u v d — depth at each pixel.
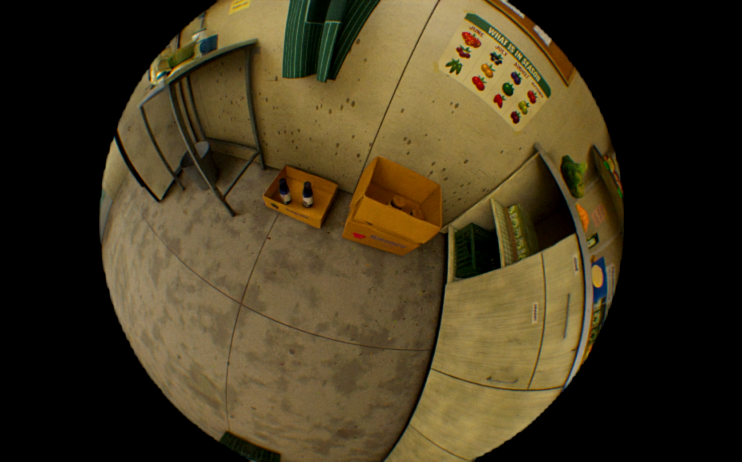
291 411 0.383
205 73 0.324
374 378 0.602
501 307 0.421
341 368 0.601
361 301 0.792
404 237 0.770
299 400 0.443
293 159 0.904
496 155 0.541
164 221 0.569
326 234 0.905
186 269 0.550
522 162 0.494
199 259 0.612
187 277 0.535
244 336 0.539
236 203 0.825
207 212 0.736
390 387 0.584
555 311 0.179
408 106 0.514
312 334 0.655
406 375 0.635
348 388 0.547
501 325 0.378
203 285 0.565
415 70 0.381
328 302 0.749
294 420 0.346
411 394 0.569
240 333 0.538
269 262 0.752
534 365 0.136
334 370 0.587
